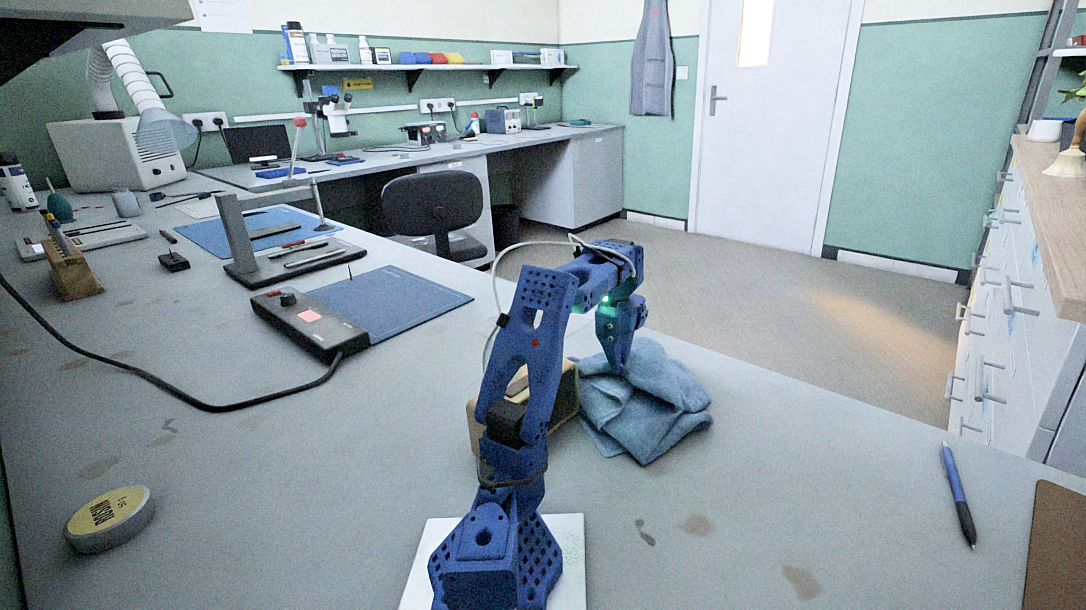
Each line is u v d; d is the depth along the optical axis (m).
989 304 1.365
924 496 0.478
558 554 0.395
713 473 0.510
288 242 1.255
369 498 0.489
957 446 0.540
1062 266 0.635
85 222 1.482
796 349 2.193
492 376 0.404
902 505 0.469
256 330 0.821
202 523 0.465
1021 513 0.458
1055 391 0.585
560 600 0.377
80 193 1.856
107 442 0.572
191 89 2.240
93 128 1.775
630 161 3.973
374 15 2.821
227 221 0.972
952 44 2.513
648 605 0.385
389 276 1.020
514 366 0.409
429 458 0.538
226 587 0.406
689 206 3.744
